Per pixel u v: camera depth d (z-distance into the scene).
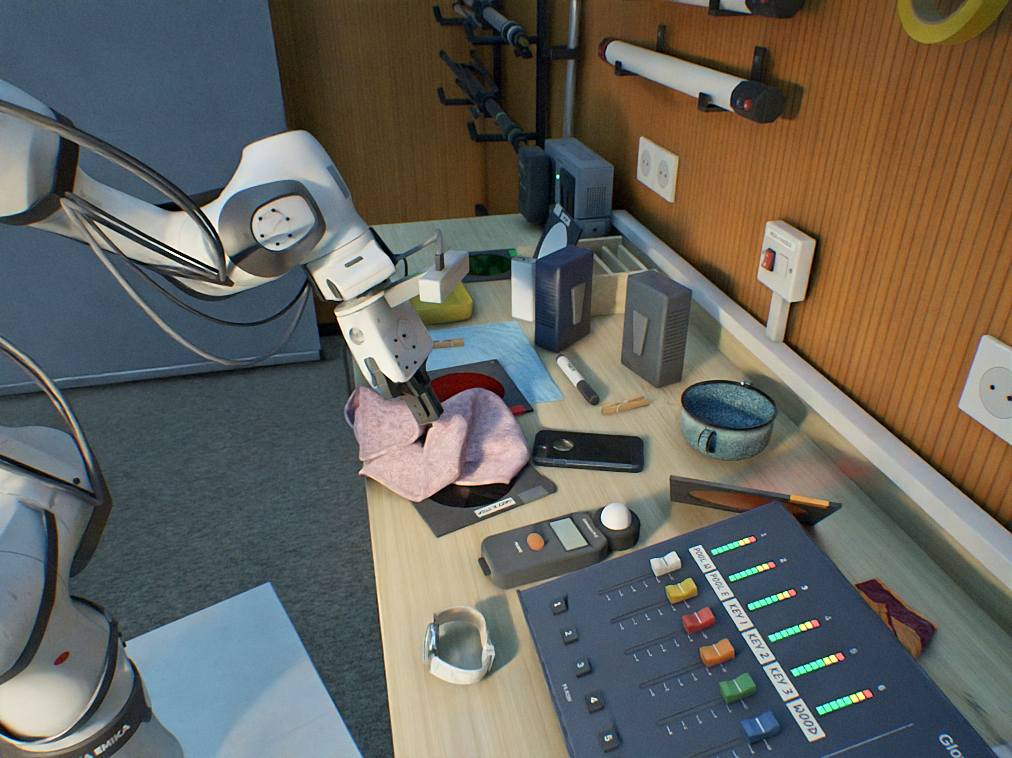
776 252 1.010
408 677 0.686
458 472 0.905
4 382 2.791
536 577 0.780
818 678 0.569
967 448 0.781
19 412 2.773
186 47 2.395
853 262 0.922
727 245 1.221
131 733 0.716
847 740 0.527
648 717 0.575
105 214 0.647
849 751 0.521
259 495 2.341
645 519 0.870
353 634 1.866
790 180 1.029
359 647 1.831
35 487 0.615
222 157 2.579
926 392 0.829
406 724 0.644
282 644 0.943
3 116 0.579
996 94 0.696
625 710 0.584
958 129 0.743
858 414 0.901
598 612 0.667
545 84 2.055
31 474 0.605
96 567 2.076
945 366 0.797
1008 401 0.713
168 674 0.906
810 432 1.001
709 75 1.049
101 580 2.033
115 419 2.725
